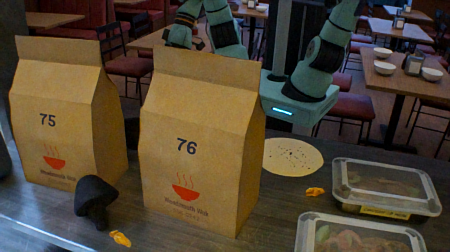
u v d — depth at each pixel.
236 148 0.562
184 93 0.599
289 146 0.941
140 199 0.721
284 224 0.676
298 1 1.462
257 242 0.631
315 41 1.252
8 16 0.814
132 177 0.787
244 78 0.559
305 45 1.505
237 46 1.474
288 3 1.371
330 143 0.966
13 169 0.782
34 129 0.668
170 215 0.679
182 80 0.606
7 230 0.889
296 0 1.488
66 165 0.688
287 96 1.358
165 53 0.600
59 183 0.719
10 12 0.817
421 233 0.658
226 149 0.568
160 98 0.612
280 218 0.691
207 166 0.588
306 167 0.854
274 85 1.466
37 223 0.635
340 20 1.169
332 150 0.933
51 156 0.687
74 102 0.633
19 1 0.836
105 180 0.717
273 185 0.786
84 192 0.618
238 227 0.637
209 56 0.568
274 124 1.740
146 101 0.618
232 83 0.572
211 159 0.582
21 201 0.686
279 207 0.720
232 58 0.553
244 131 0.551
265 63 1.650
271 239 0.639
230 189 0.588
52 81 0.651
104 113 0.690
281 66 1.493
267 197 0.748
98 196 0.617
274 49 1.480
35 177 0.731
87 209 0.630
